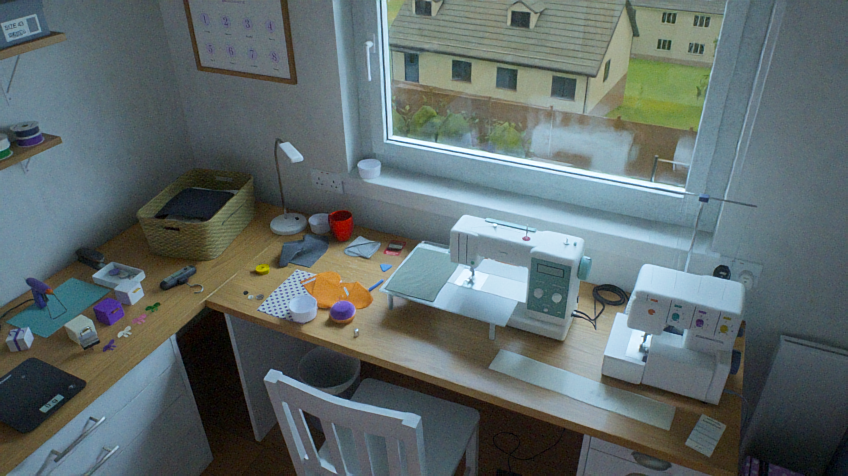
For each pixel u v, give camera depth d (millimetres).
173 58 2461
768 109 1623
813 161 1637
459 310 1841
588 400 1645
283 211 2419
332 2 2029
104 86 2214
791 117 1608
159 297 2048
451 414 1988
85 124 2177
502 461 2365
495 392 1676
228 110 2471
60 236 2181
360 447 1522
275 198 2603
